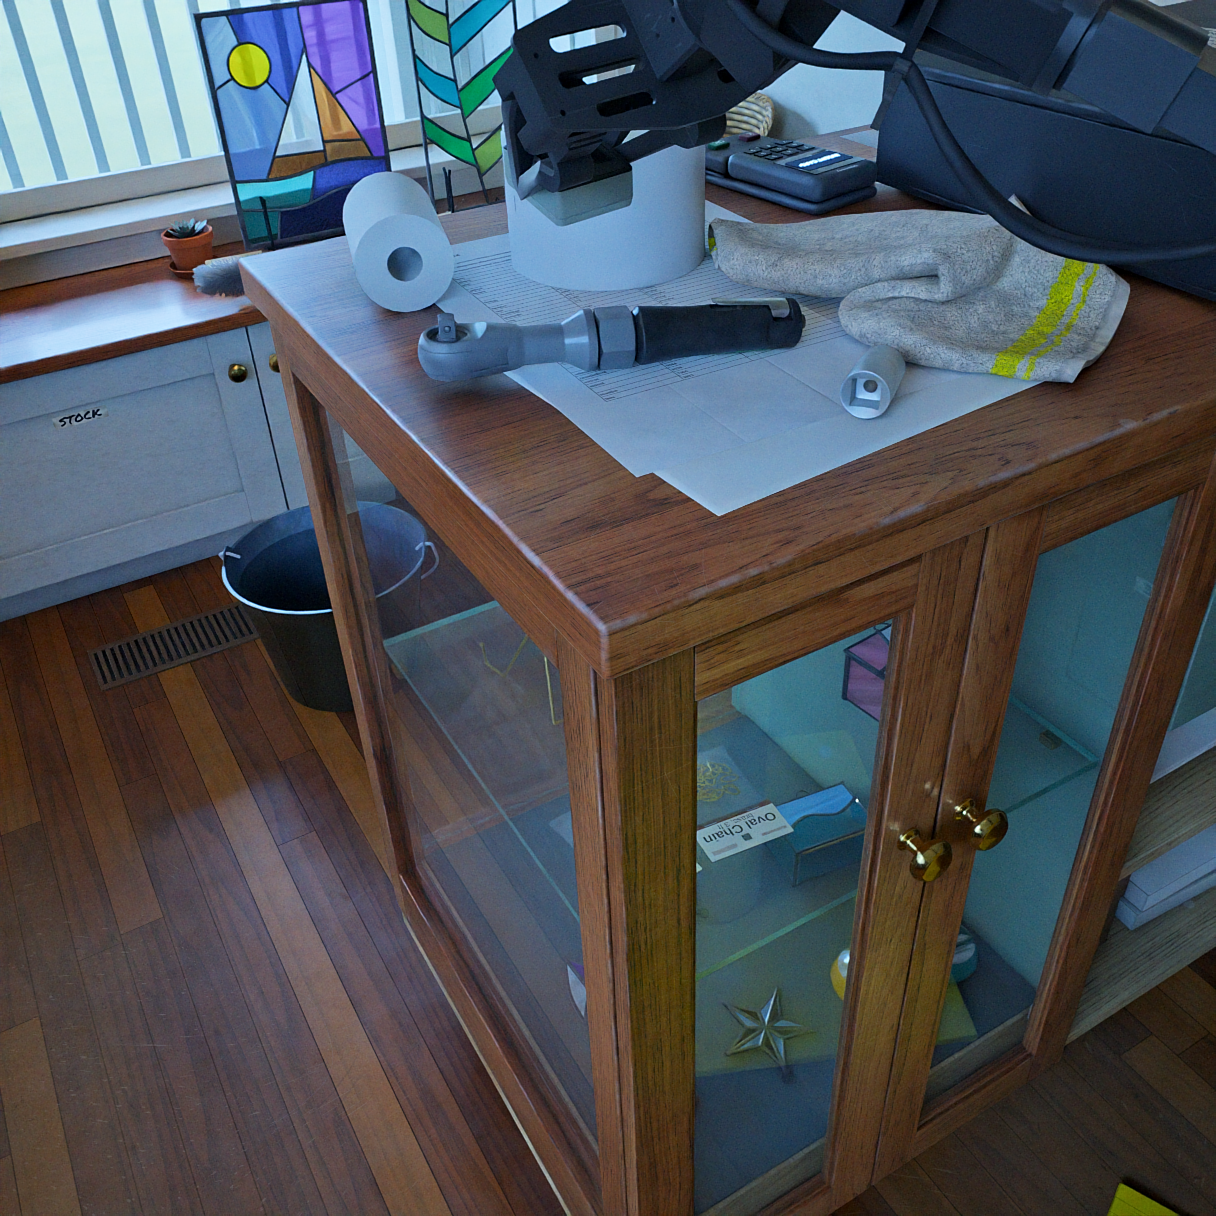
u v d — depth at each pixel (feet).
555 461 2.222
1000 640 2.499
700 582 1.881
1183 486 2.568
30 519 6.689
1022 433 2.237
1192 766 4.104
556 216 1.902
